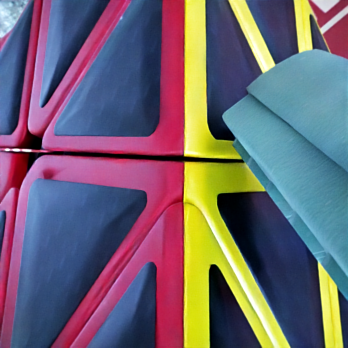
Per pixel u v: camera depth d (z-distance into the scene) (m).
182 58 0.084
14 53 0.120
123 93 0.089
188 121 0.080
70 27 0.107
